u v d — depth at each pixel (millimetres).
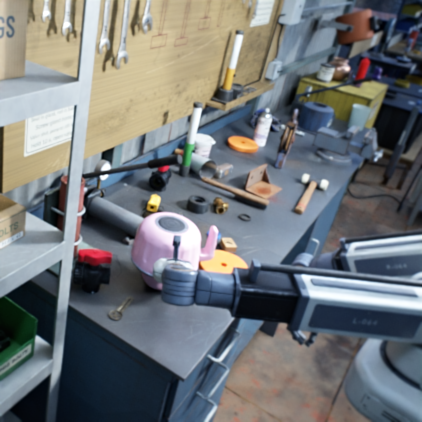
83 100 905
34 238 1040
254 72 2723
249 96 2489
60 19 1342
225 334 1463
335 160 2430
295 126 2192
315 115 3044
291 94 3827
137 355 1232
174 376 1164
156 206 1786
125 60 1590
